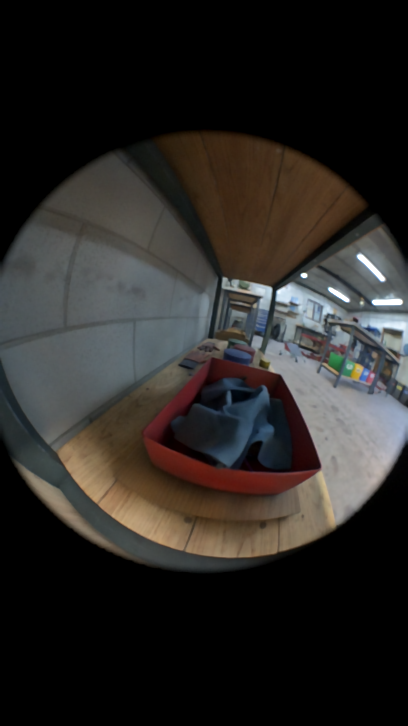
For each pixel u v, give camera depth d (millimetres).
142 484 89
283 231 249
